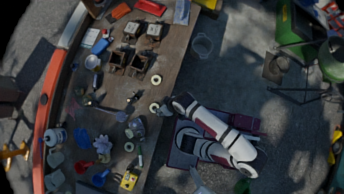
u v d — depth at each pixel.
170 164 1.106
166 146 1.857
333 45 1.126
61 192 0.917
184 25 1.015
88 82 0.952
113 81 0.970
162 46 1.001
